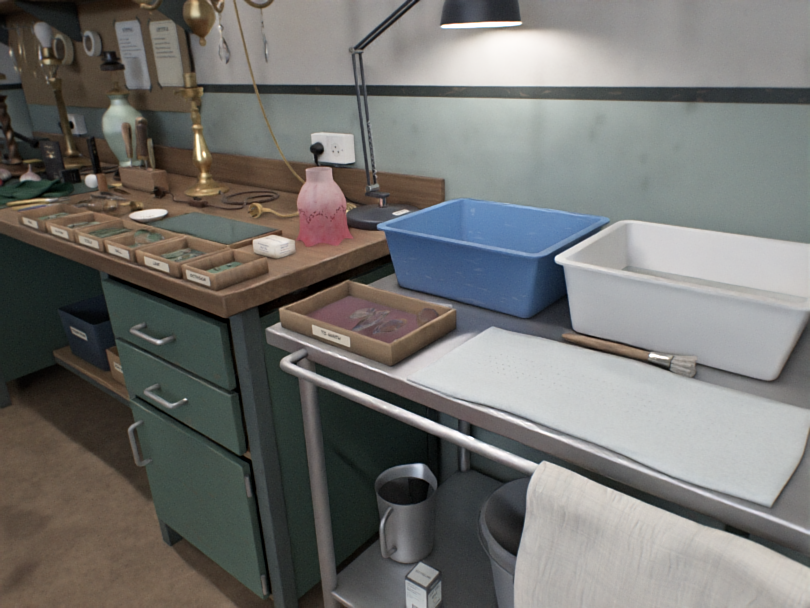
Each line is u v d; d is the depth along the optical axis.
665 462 0.682
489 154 1.365
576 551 0.690
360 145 1.598
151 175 1.843
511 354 0.934
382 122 1.528
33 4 2.114
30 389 2.600
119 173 2.087
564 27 1.174
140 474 2.040
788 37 0.962
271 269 1.170
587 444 0.726
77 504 1.913
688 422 0.754
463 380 0.866
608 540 0.654
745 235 1.090
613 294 0.928
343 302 1.146
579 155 1.235
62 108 2.292
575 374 0.872
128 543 1.751
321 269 1.214
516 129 1.304
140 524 1.821
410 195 1.521
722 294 0.811
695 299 0.850
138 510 1.878
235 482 1.297
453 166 1.436
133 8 1.998
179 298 1.144
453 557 1.376
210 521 1.447
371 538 1.735
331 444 1.394
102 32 2.162
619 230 1.119
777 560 0.562
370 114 1.544
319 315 1.093
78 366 2.427
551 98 1.234
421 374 0.886
